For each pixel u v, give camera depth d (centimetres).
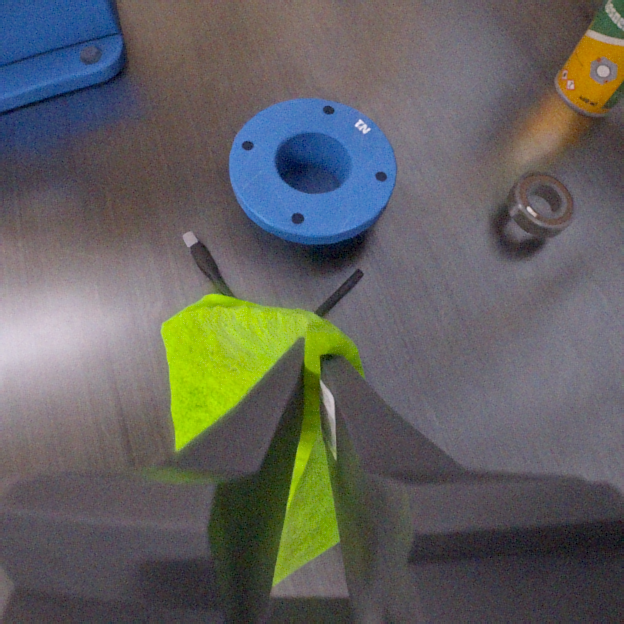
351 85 39.5
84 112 36.9
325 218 29.8
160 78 38.6
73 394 28.9
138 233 33.2
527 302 33.3
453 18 44.0
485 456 29.2
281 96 38.6
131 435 28.3
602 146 39.4
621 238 36.0
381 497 6.1
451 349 31.7
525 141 38.7
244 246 33.4
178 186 34.8
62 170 34.8
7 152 35.1
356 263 33.5
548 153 38.5
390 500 5.7
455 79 40.8
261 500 7.5
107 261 32.3
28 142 35.5
